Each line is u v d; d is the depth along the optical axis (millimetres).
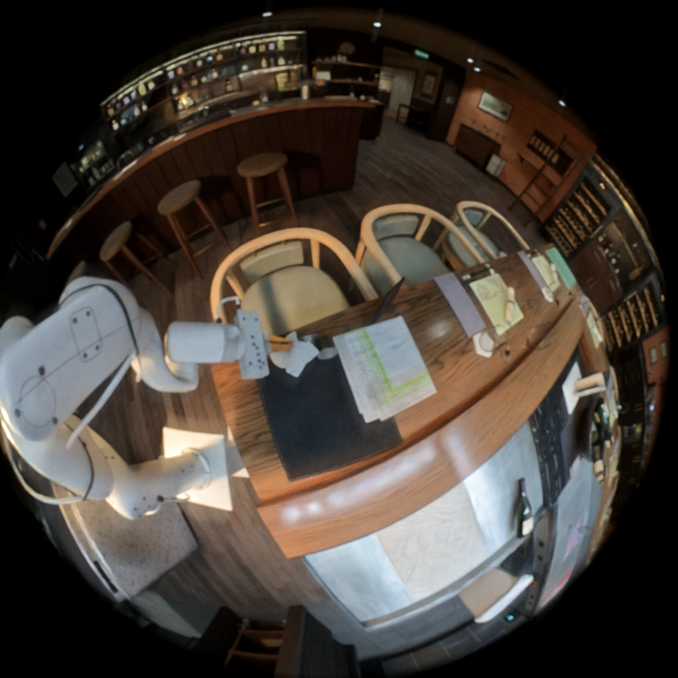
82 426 102
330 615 679
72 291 97
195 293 1507
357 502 422
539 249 818
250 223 1753
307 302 978
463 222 934
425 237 1735
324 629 556
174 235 1487
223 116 737
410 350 585
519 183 2134
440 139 2967
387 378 559
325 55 915
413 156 2446
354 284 1536
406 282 1027
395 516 406
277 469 485
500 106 1082
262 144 1112
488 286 663
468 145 2379
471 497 489
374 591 371
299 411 531
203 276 1558
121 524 417
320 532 392
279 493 463
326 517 408
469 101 1551
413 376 562
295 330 602
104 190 587
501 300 647
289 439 507
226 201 1483
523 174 1907
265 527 999
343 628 589
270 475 478
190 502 1009
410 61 1406
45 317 935
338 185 1808
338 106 940
